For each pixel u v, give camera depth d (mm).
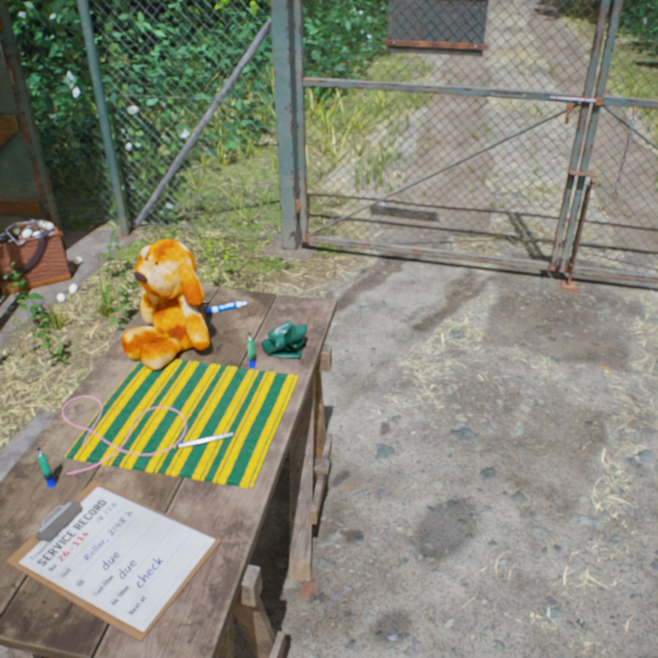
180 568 1126
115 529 1199
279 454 1375
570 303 3463
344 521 2222
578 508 2257
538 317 3344
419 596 1969
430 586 1999
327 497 2316
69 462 1356
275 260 3921
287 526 2205
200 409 1497
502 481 2372
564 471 2411
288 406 1510
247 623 1447
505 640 1840
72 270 3822
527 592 1974
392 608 1935
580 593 1967
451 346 3124
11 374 2954
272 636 1521
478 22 3073
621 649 1807
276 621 1901
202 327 1624
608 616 1897
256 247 4078
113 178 3984
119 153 4173
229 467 1337
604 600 1944
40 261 3573
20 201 4103
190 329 1623
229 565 1137
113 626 1035
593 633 1852
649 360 3011
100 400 1533
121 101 3960
